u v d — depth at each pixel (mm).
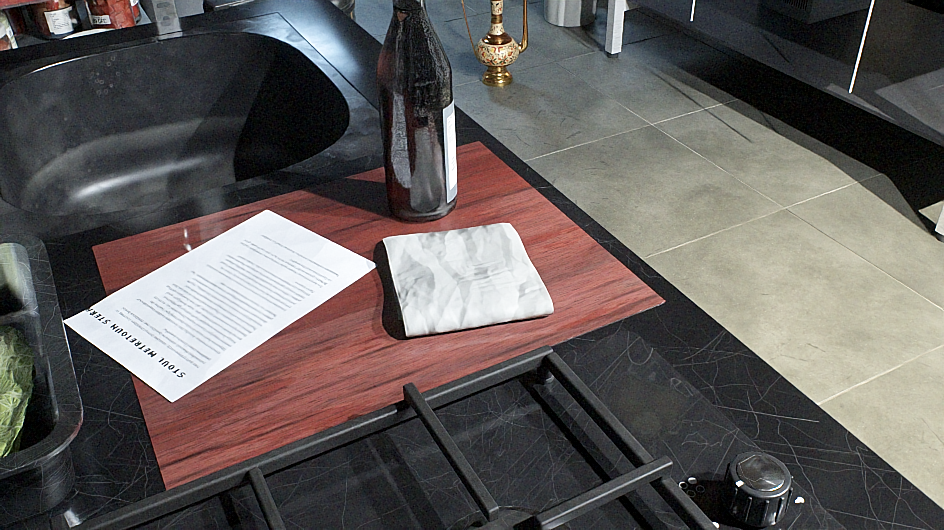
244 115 1269
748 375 626
